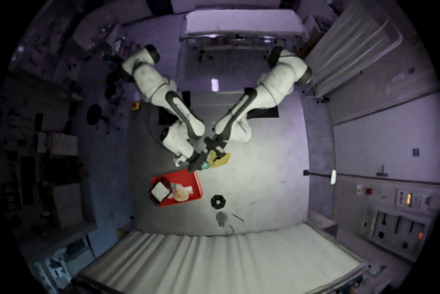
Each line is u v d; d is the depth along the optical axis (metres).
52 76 1.391
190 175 1.136
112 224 1.944
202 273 0.631
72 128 2.108
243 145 1.158
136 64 0.462
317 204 1.972
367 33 0.618
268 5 2.186
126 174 2.028
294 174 1.135
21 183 0.807
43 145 1.255
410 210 0.512
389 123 0.907
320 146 2.057
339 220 1.729
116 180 2.018
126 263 0.605
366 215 1.133
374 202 1.088
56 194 1.340
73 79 2.085
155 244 0.915
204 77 2.159
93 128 2.101
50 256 0.668
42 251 0.567
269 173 1.137
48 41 0.999
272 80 0.462
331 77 1.406
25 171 0.895
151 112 1.186
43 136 1.249
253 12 1.562
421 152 0.474
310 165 2.031
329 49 1.232
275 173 1.137
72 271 1.057
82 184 2.005
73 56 1.876
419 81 0.384
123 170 2.034
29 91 0.940
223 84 2.146
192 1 2.003
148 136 1.167
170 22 2.301
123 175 2.026
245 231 1.094
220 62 2.185
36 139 1.134
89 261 1.600
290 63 0.465
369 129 1.248
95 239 1.899
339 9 1.022
